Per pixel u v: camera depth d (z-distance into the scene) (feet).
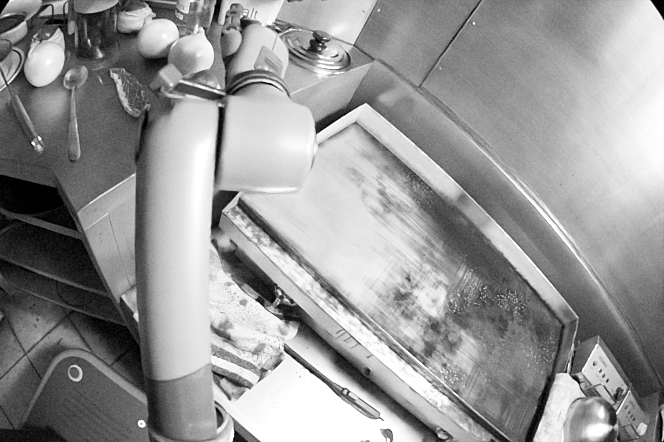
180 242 0.695
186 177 0.686
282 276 1.985
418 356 1.925
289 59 2.111
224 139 0.711
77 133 1.221
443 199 2.750
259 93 0.820
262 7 1.970
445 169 2.710
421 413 2.130
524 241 2.587
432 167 2.650
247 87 0.877
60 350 2.925
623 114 1.585
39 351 2.775
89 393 2.290
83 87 1.391
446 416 1.835
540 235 2.461
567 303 2.579
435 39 2.189
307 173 0.820
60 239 2.368
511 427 1.877
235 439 3.302
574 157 2.006
